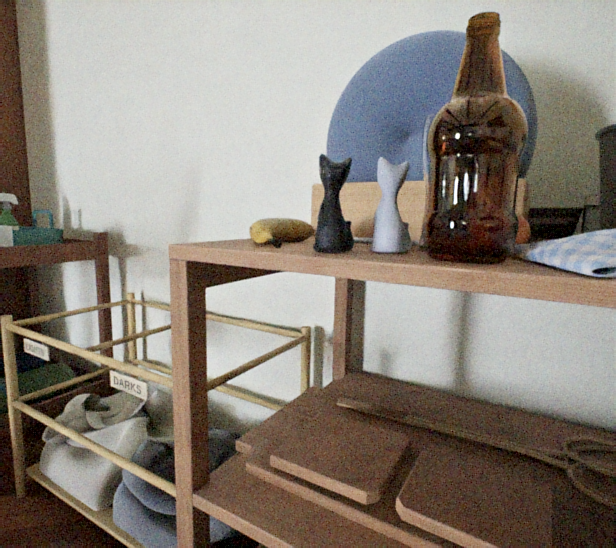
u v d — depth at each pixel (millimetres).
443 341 916
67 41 1544
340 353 998
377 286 986
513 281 325
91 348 939
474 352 883
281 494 571
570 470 616
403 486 524
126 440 1097
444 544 468
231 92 1156
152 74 1318
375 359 1011
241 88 1135
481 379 882
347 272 403
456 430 732
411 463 619
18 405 1121
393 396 884
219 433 1111
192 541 583
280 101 1073
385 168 462
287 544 487
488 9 797
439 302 911
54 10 1566
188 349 542
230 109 1164
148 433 1276
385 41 910
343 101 716
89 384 1476
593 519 535
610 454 683
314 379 1115
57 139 1656
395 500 539
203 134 1230
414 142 643
